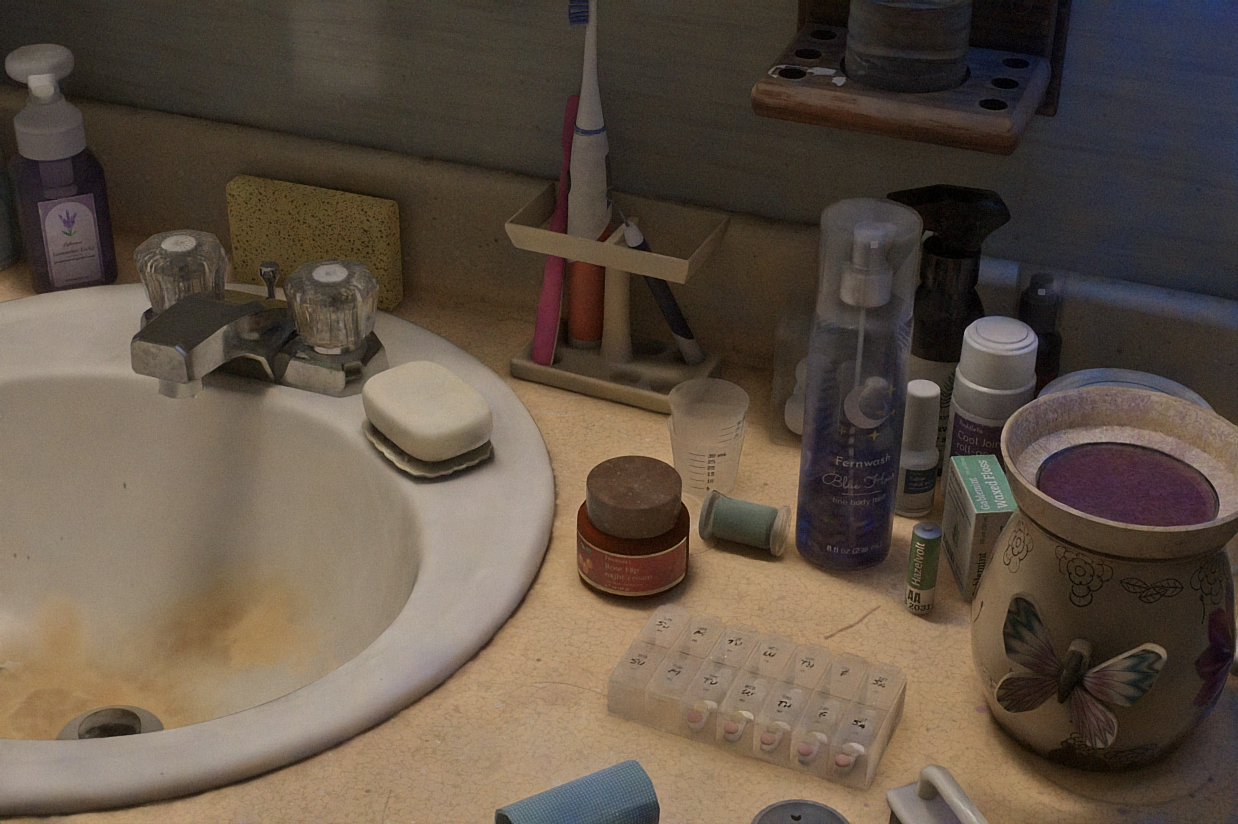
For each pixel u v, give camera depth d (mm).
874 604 992
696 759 893
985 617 883
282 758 882
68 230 1237
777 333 1180
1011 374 1013
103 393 1170
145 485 1188
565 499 1069
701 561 1022
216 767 870
